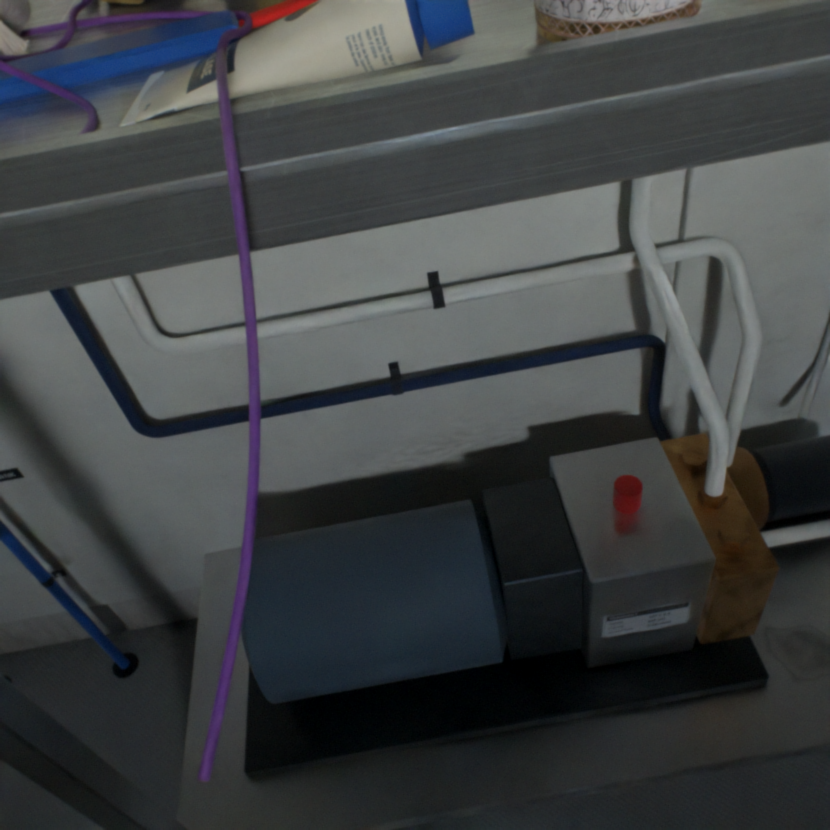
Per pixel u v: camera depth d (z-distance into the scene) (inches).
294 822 30.45
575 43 8.93
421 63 11.06
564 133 9.46
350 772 31.53
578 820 35.27
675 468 31.07
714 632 30.19
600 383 35.38
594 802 35.71
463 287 28.94
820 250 31.42
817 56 9.16
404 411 35.10
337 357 32.29
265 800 31.22
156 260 10.01
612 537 28.23
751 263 31.46
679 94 9.33
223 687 8.44
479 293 28.96
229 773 32.22
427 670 29.68
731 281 28.86
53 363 30.67
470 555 28.80
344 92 8.87
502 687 32.39
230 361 31.73
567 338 33.14
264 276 28.99
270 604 28.70
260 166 9.33
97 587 41.88
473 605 28.36
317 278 29.35
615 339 33.53
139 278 28.37
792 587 34.59
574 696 31.67
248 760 31.71
